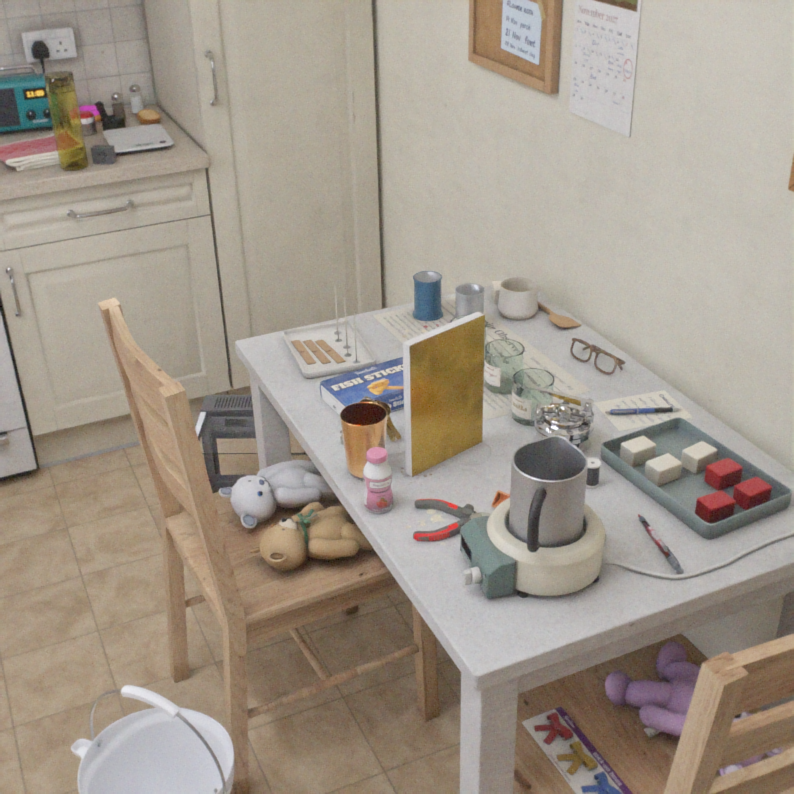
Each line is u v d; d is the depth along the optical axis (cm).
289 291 319.9
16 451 304.9
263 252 310.4
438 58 265.4
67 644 252.7
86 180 275.6
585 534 150.9
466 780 157.0
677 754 120.7
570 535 149.5
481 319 174.6
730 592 153.2
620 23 194.4
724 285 185.0
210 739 195.4
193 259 302.2
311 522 203.6
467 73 253.3
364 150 308.9
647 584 153.0
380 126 309.3
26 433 303.6
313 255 317.7
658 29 185.4
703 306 191.6
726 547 159.8
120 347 186.9
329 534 201.7
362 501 172.6
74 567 277.9
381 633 253.3
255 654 248.3
